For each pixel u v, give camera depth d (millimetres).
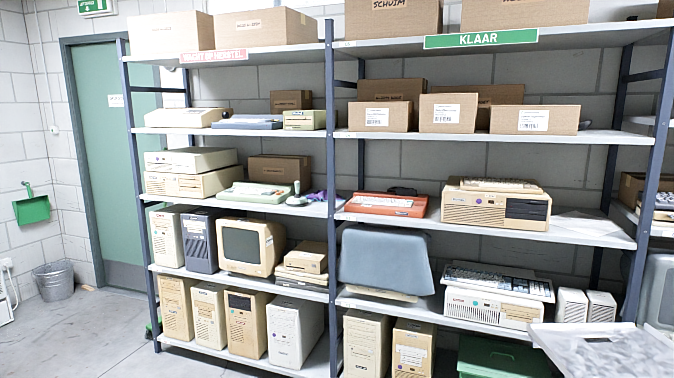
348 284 1855
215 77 2467
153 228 2247
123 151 2946
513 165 1944
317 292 1954
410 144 2108
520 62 1842
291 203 1903
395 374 1862
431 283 1710
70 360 2371
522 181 1623
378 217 1722
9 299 2762
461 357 1834
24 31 2979
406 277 1729
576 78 1775
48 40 2931
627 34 1360
